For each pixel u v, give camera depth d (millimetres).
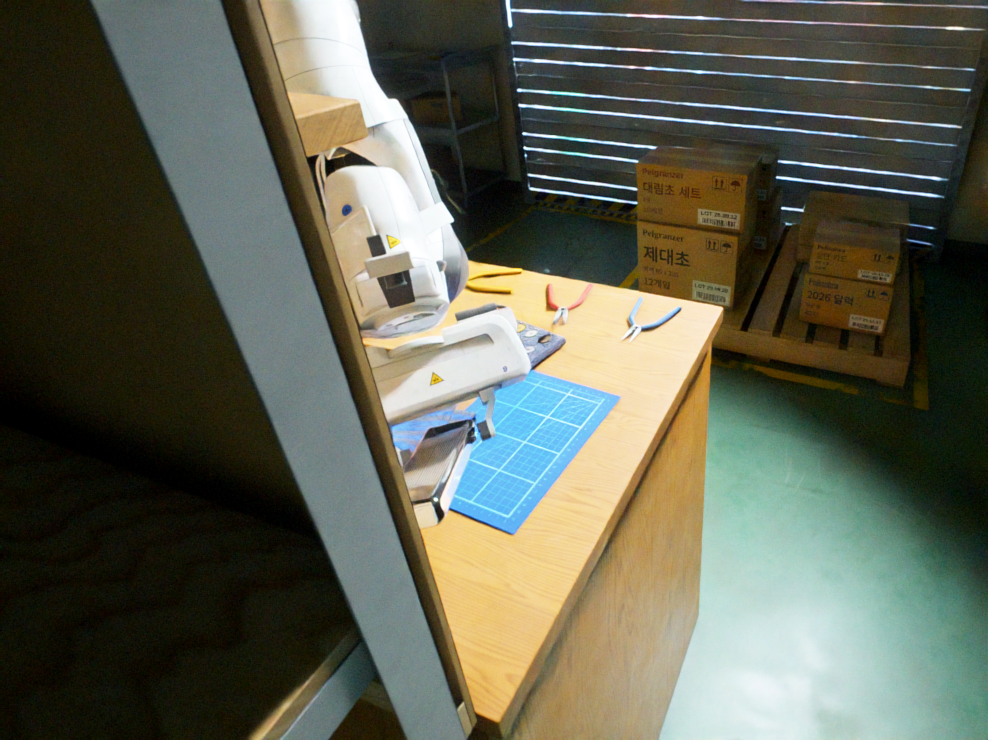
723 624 1420
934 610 1455
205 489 416
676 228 2306
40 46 256
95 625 307
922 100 2806
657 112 3259
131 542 350
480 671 499
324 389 259
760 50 2942
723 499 1746
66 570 334
